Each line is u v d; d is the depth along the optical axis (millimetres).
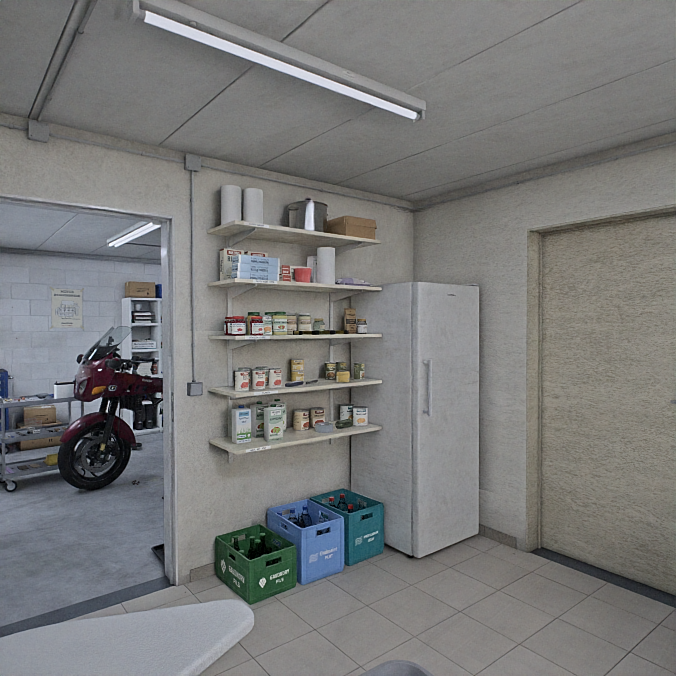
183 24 1545
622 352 2864
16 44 1726
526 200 3169
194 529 2861
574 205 2929
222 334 2950
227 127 2448
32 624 2448
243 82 1999
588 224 2964
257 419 2932
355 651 2237
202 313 2872
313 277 3164
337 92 2087
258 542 2881
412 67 1888
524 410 3202
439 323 3122
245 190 2842
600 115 2325
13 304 6143
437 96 2127
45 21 1597
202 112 2277
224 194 2772
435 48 1760
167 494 2883
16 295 6160
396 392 3163
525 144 2692
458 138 2612
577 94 2122
